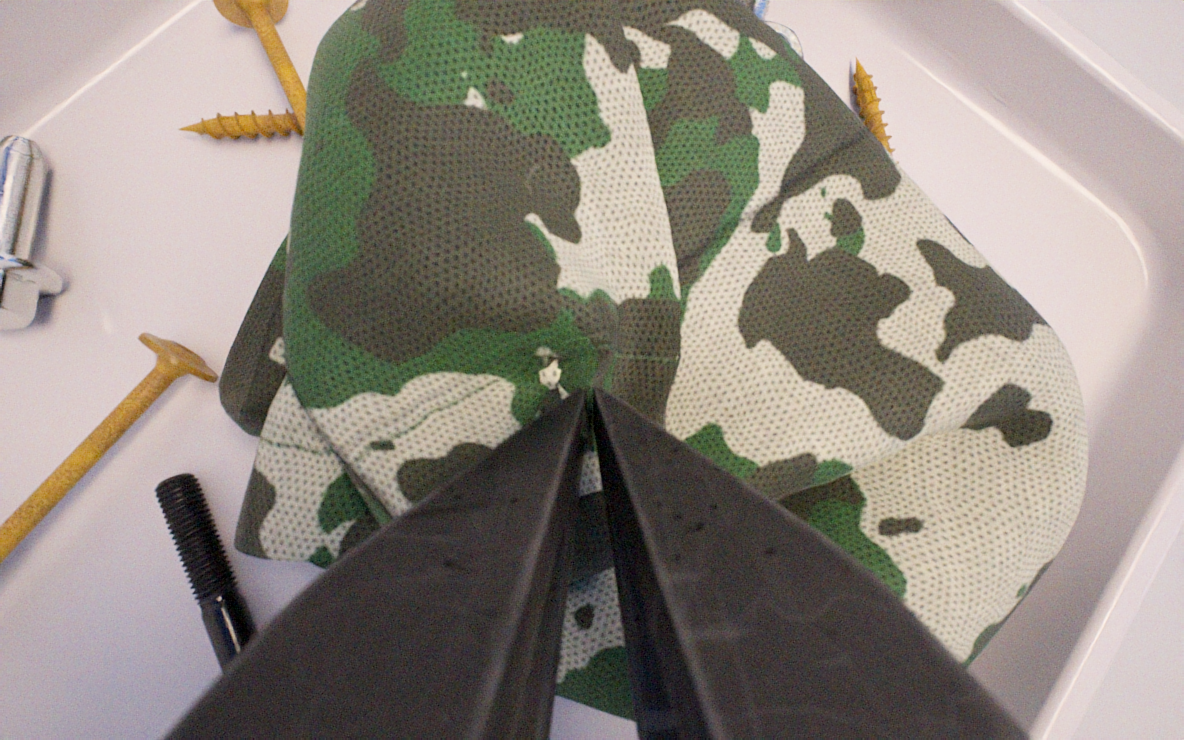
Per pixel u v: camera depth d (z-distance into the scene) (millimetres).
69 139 138
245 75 146
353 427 98
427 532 56
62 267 132
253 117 136
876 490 115
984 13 152
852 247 122
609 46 105
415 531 56
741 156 120
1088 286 164
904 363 109
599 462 100
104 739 117
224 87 145
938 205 163
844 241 123
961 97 170
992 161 168
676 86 117
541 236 102
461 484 65
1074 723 116
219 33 147
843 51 168
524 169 106
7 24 122
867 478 117
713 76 118
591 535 108
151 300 133
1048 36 148
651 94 117
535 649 71
